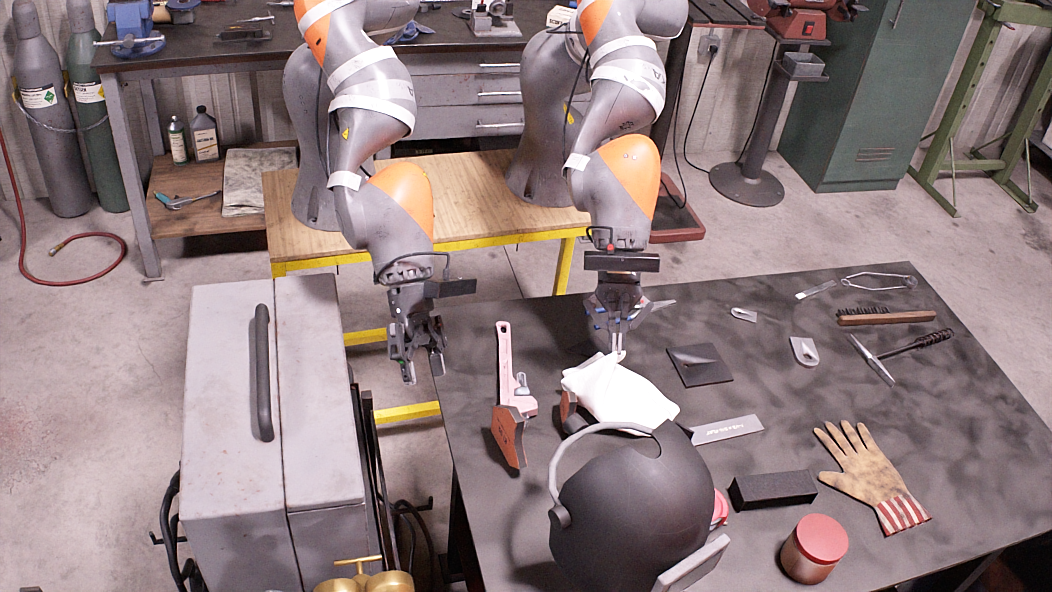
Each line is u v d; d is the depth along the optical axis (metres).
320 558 1.198
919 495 1.309
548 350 1.499
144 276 2.814
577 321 1.568
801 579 1.158
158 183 2.939
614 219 1.318
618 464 0.989
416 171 1.293
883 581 1.174
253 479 1.112
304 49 1.654
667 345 1.541
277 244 1.821
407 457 2.344
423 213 1.288
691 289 1.678
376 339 2.539
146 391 2.420
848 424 1.411
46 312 2.629
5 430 2.231
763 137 3.483
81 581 1.907
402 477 2.288
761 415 1.424
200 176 2.997
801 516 1.260
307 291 1.424
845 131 3.469
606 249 1.344
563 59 1.802
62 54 2.756
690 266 3.180
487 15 2.549
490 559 1.156
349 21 1.268
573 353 1.498
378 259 1.285
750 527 1.237
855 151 3.569
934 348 1.612
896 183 3.816
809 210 3.600
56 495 2.090
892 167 3.704
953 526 1.262
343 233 1.288
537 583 1.133
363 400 1.734
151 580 1.943
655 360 1.506
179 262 2.900
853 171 3.655
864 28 3.206
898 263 1.836
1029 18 3.242
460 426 1.341
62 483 2.123
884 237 3.502
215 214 2.822
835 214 3.600
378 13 1.299
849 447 1.372
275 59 2.371
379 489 2.248
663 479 0.976
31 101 2.662
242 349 1.301
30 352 2.481
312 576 1.230
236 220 2.806
